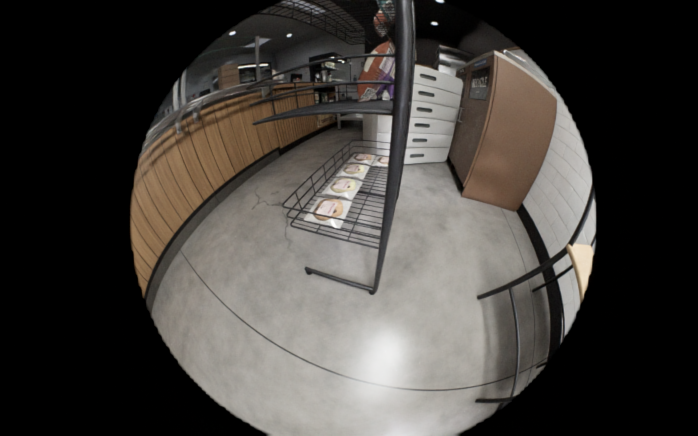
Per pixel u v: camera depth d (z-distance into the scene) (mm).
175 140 411
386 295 551
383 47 208
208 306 433
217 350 302
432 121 1086
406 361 372
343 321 481
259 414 147
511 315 408
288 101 1353
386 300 537
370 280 597
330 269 632
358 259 668
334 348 410
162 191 415
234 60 1657
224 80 732
